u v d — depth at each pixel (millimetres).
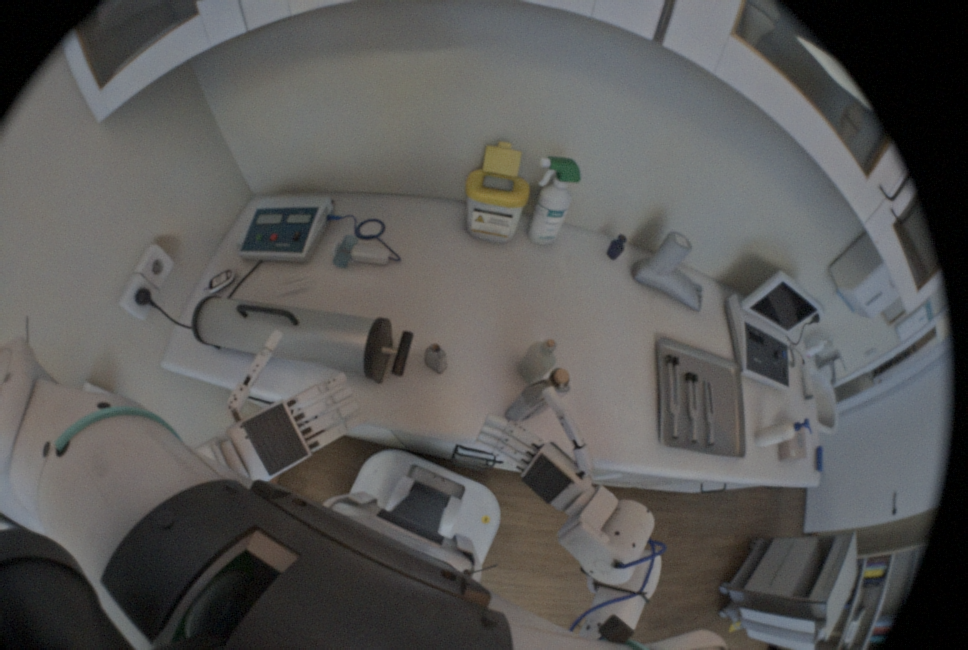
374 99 498
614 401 589
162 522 60
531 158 590
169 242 551
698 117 325
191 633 64
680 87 286
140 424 95
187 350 625
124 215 381
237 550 76
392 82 454
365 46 365
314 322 514
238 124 536
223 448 301
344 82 452
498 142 570
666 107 345
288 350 524
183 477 86
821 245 359
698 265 702
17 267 139
